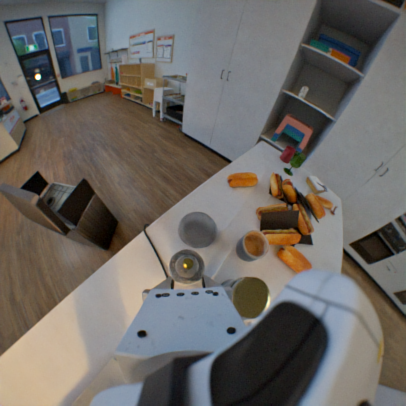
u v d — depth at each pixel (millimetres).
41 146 1470
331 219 585
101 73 3260
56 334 135
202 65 1165
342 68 526
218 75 1156
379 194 715
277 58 739
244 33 713
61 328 152
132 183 1396
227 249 407
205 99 1452
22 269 522
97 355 149
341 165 906
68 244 848
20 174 1034
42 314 419
